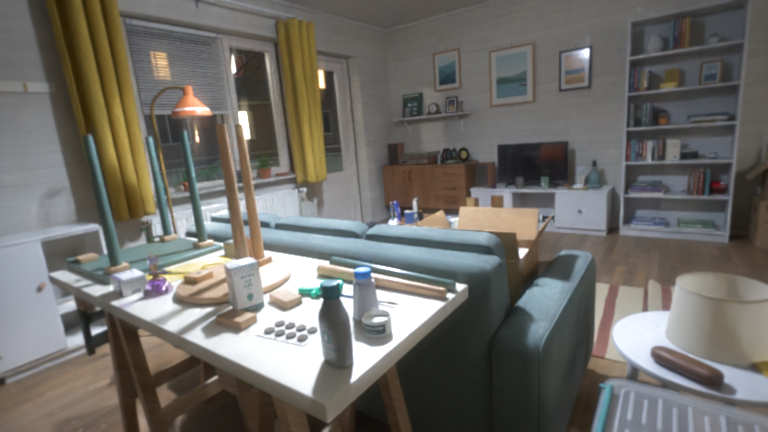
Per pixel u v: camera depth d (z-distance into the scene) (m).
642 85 3.497
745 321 0.979
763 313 0.975
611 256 3.261
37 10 2.384
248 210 1.202
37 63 2.397
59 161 2.509
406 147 5.397
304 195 4.207
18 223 2.366
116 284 1.133
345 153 5.029
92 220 2.670
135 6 2.810
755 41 3.220
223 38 3.514
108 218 1.255
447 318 1.131
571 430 0.984
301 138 3.877
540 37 4.141
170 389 1.940
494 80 4.496
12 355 2.085
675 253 3.208
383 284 1.018
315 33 4.209
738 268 2.812
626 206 3.978
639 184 3.685
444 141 5.044
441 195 4.754
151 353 2.304
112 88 2.474
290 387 0.645
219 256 1.451
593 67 3.920
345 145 5.021
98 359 2.286
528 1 4.135
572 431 0.980
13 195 2.342
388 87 5.327
